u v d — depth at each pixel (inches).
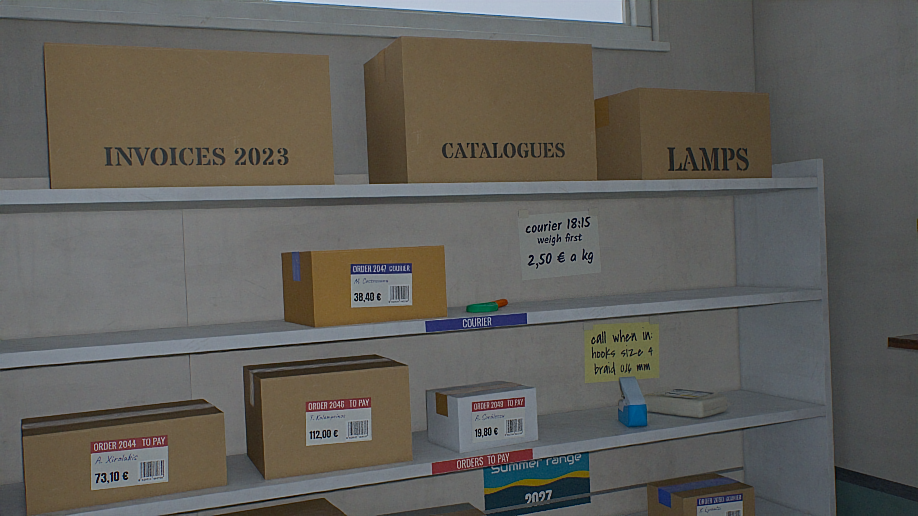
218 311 67.98
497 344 77.01
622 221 81.91
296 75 60.07
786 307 81.03
